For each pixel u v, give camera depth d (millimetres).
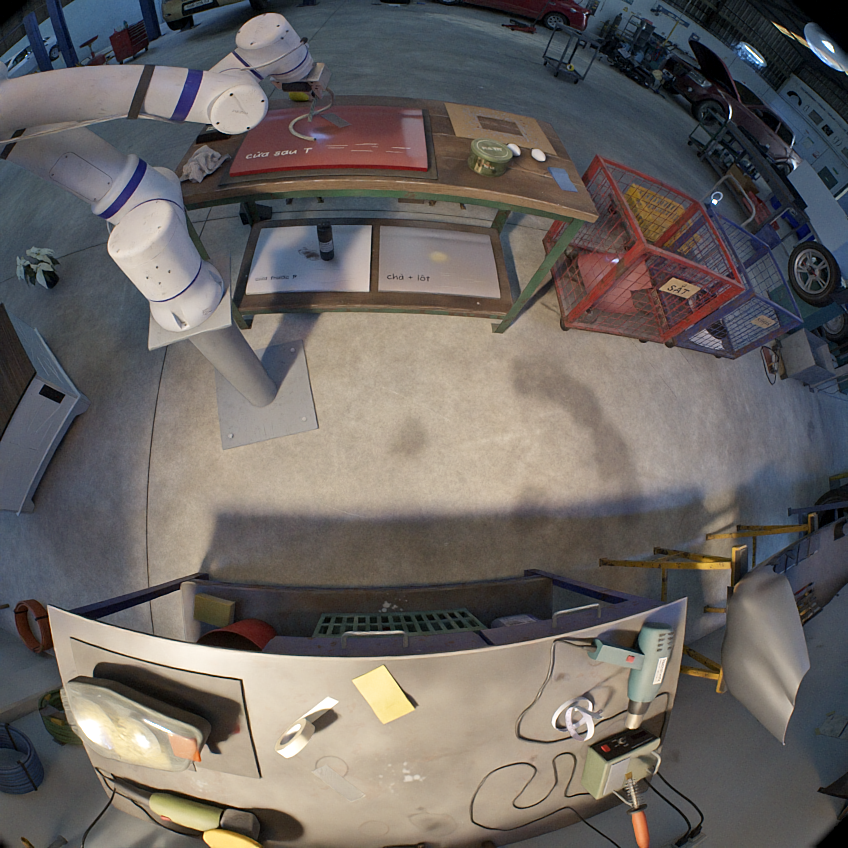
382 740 507
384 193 849
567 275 1641
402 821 452
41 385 999
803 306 1880
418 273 1484
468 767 505
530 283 1270
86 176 361
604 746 503
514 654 572
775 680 360
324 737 496
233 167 722
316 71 483
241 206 1599
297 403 1488
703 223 1192
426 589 1226
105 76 173
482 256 1548
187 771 422
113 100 217
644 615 613
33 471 1122
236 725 472
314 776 468
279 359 1521
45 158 254
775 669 371
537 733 534
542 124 969
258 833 371
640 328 1669
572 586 1139
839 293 1218
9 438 906
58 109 158
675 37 3884
